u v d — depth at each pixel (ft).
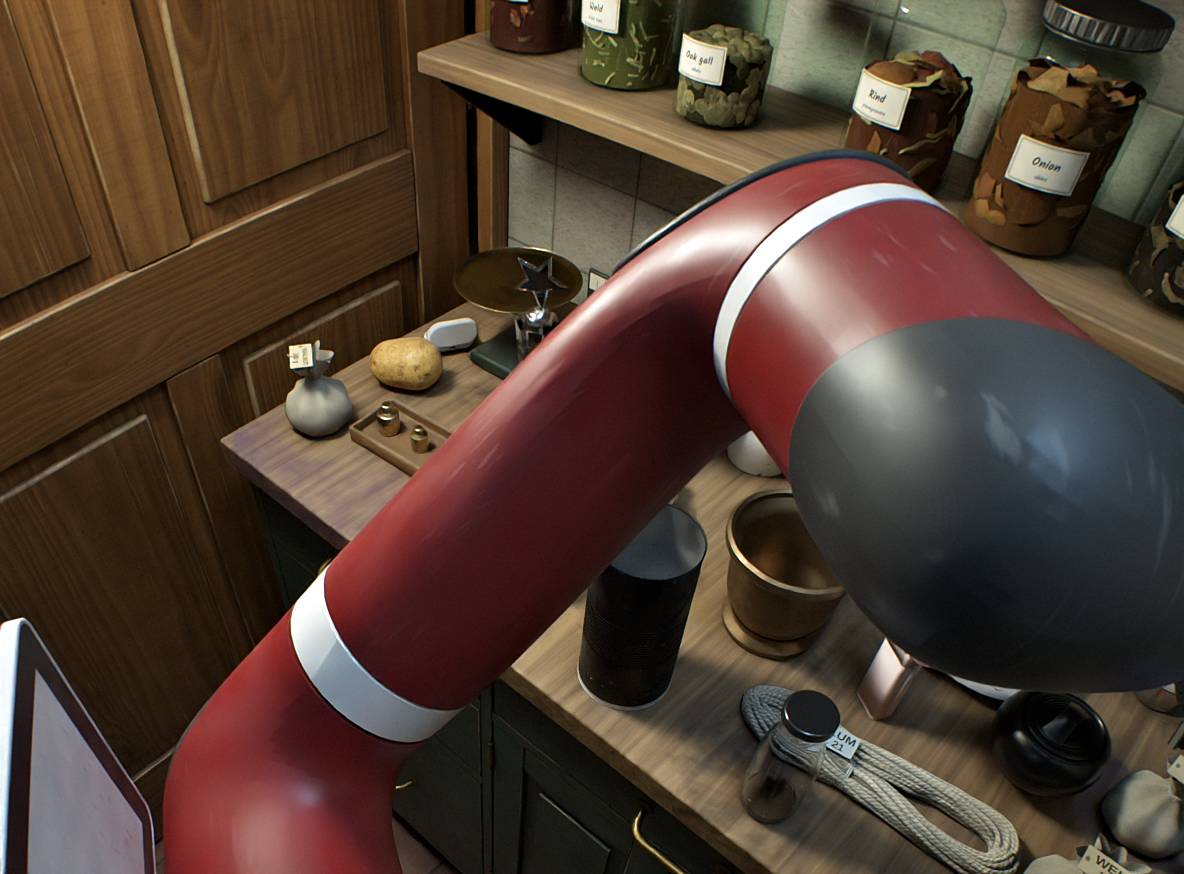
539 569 1.325
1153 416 0.716
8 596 3.881
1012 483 0.712
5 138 2.758
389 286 4.470
